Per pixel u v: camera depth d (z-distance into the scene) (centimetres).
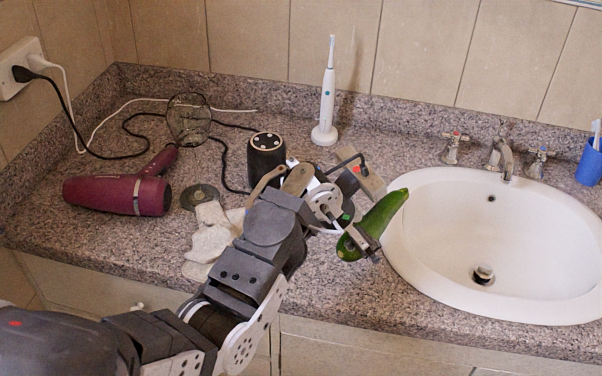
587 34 92.0
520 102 105.6
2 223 85.9
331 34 104.8
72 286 95.3
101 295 94.8
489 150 104.9
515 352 75.5
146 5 108.5
